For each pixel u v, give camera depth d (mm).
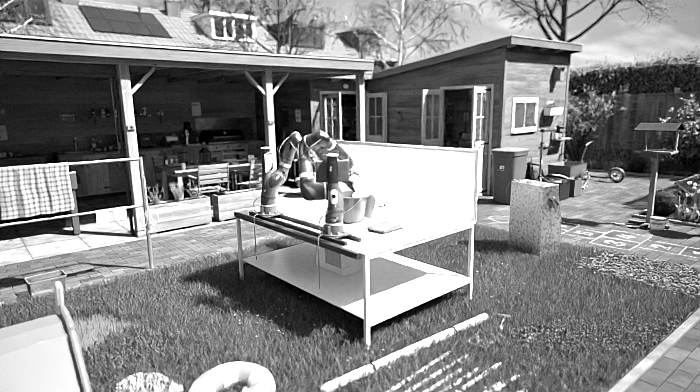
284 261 4571
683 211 6625
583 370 2972
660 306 3863
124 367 3114
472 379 2934
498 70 8331
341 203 3484
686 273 4525
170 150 10003
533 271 4640
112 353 3291
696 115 10205
